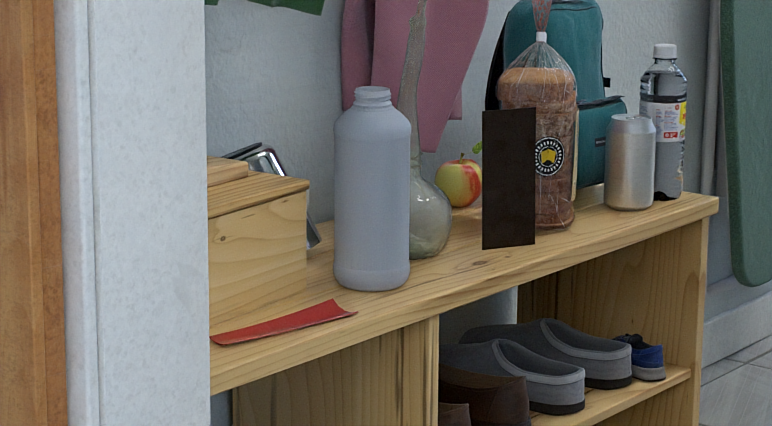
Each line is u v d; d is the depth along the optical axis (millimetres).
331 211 2393
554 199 2298
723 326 3297
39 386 1518
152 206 1552
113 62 1492
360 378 2129
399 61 2317
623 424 2661
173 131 1558
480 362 2427
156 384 1588
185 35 1552
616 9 2871
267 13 2238
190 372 1620
